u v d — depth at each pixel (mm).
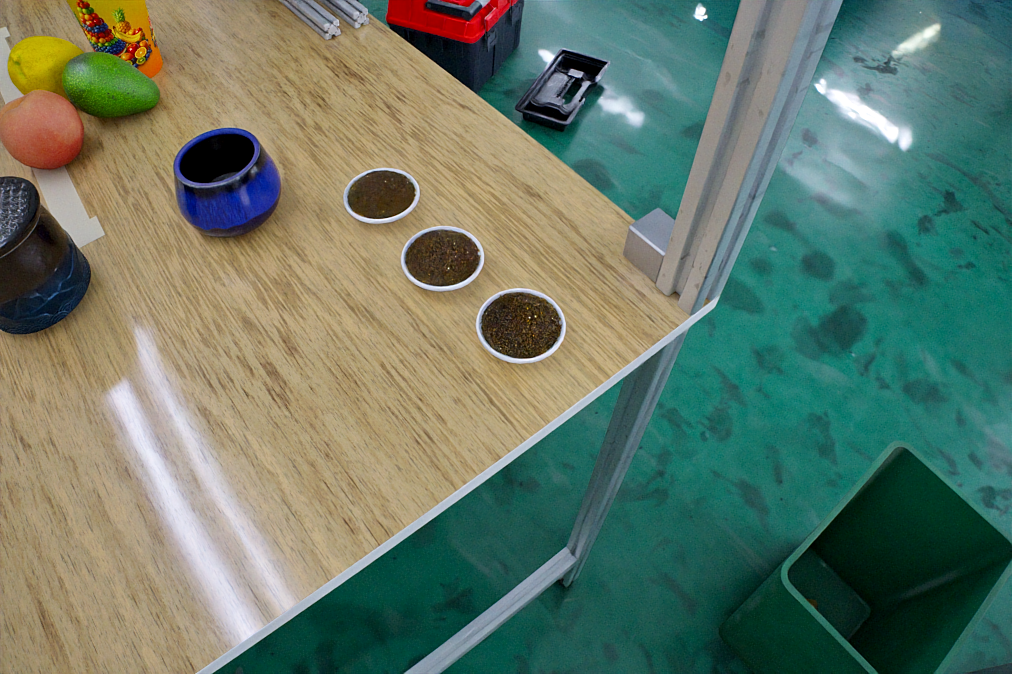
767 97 362
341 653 1196
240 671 1166
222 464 447
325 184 605
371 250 560
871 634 1139
